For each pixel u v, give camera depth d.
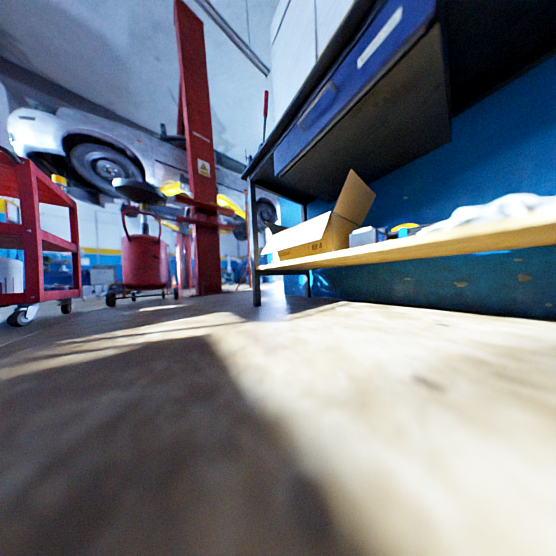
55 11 2.621
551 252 0.535
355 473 0.138
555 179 0.531
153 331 0.569
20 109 1.833
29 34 2.847
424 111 0.509
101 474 0.152
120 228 7.010
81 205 6.415
